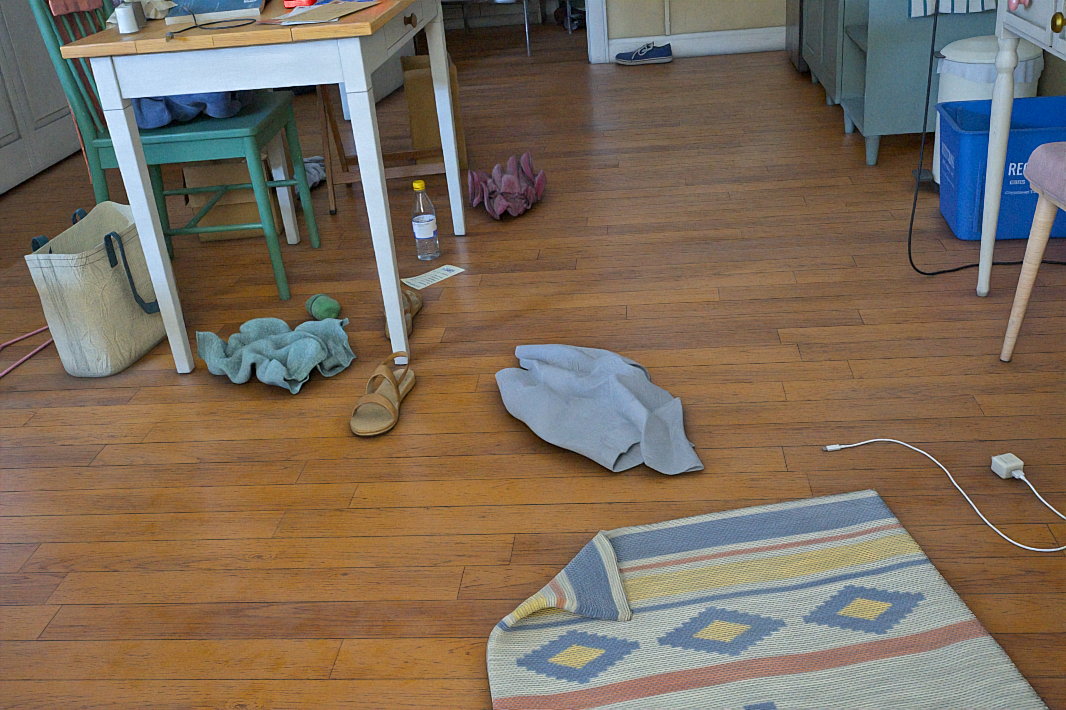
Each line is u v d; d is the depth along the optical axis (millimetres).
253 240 3221
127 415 2244
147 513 1891
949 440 1872
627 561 1632
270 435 2110
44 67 4246
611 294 2598
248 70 2080
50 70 4288
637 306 2519
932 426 1919
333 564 1705
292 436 2098
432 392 2214
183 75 2097
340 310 2661
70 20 2715
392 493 1879
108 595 1684
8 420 2273
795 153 3536
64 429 2212
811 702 1341
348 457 2005
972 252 2634
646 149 3743
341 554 1728
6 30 4015
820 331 2310
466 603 1588
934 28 2247
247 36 2010
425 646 1510
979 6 3033
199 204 3178
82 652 1565
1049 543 1592
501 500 1828
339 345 2363
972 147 2581
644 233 2969
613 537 1674
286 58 2063
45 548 1820
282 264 2725
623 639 1475
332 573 1684
